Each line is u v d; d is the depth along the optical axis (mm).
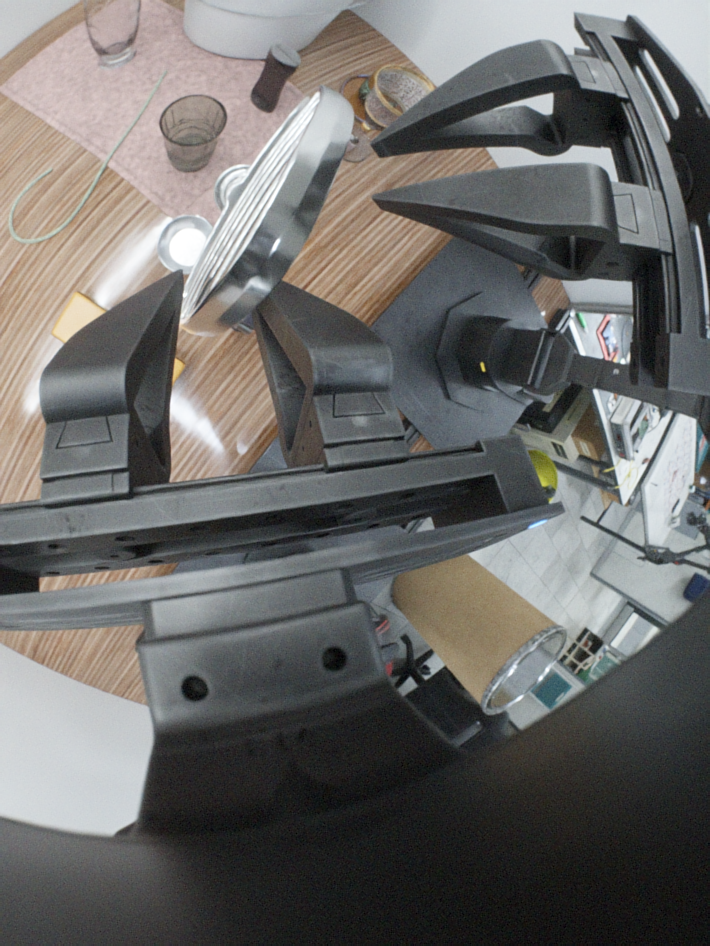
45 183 276
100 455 59
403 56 381
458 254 529
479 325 546
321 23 245
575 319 946
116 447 61
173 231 381
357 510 80
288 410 109
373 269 518
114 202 337
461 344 571
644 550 2320
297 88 360
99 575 487
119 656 543
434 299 539
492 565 2496
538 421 1765
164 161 339
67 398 57
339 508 77
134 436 68
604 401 1153
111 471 60
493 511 84
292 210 77
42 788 255
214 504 63
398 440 79
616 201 61
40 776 273
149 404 96
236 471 536
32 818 186
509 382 548
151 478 81
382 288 535
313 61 344
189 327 123
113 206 338
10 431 369
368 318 543
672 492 1970
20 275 311
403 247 524
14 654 436
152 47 231
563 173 62
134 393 67
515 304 612
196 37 234
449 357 576
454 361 583
